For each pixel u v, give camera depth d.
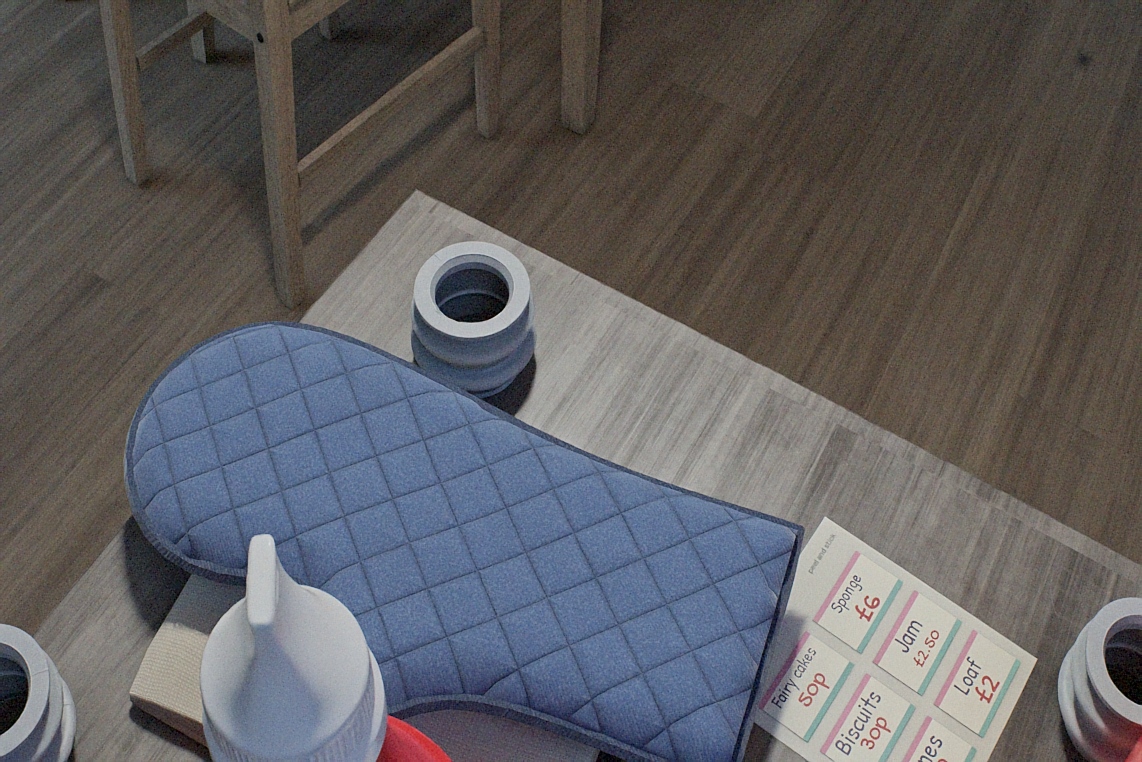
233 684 0.289
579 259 1.999
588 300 0.665
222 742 0.294
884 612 0.558
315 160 1.823
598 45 2.089
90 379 1.833
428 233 0.691
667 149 2.158
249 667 0.282
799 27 2.381
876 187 2.120
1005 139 2.212
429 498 0.537
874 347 1.909
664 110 2.219
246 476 0.540
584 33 2.033
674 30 2.359
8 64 2.279
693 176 2.120
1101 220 2.098
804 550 0.578
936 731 0.524
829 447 0.613
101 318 1.904
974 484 0.602
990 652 0.547
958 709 0.530
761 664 0.503
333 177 2.097
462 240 0.688
